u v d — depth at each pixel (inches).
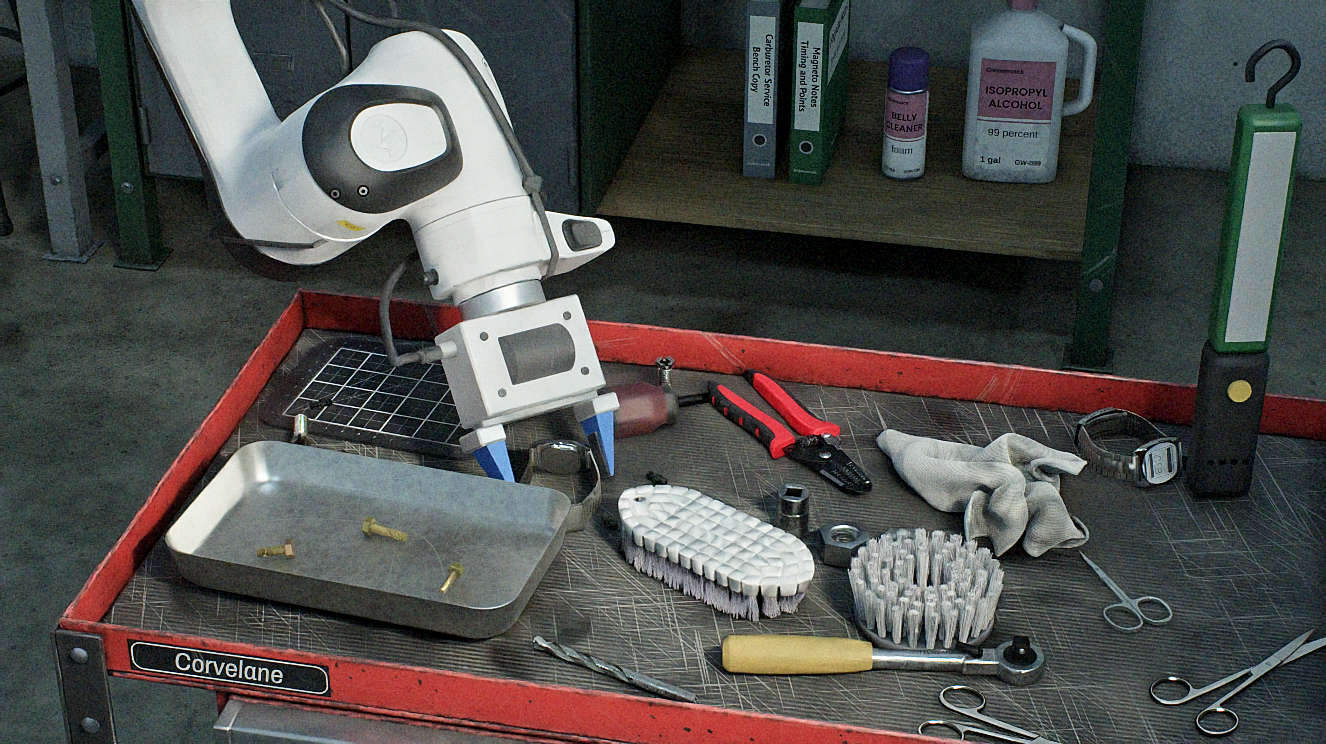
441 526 62.46
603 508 64.21
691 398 67.61
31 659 113.74
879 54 161.24
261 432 67.48
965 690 57.36
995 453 64.13
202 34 63.84
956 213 140.88
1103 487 65.17
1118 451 66.76
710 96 155.38
